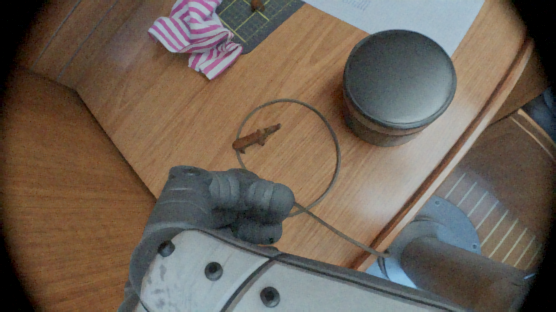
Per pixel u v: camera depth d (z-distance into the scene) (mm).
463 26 299
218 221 98
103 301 179
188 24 385
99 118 432
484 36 291
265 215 105
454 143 283
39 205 201
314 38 350
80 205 245
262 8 370
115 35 462
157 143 388
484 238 870
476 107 282
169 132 385
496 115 554
